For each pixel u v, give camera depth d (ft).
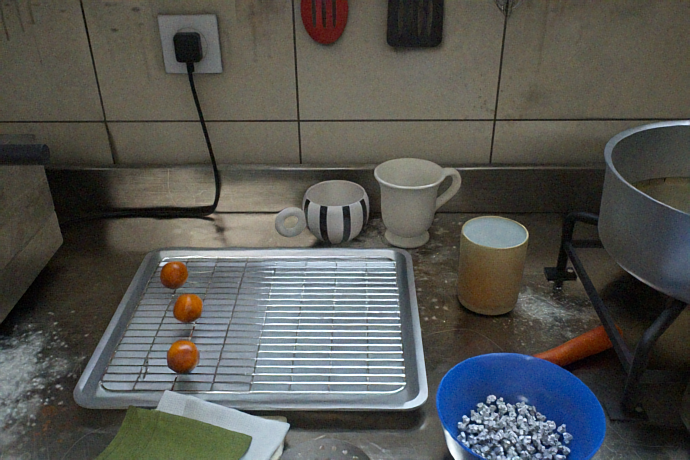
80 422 2.232
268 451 2.024
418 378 2.304
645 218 2.117
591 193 3.411
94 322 2.709
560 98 3.233
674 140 2.652
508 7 3.021
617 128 3.304
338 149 3.399
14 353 2.546
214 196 3.474
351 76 3.203
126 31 3.119
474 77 3.190
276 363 2.462
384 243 3.224
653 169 2.695
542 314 2.716
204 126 3.246
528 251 3.143
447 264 3.053
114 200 3.501
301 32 3.101
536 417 2.154
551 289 2.869
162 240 3.277
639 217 2.142
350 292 2.853
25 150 2.305
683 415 2.136
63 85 3.261
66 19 3.098
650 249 2.136
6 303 2.630
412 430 2.182
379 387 2.345
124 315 2.668
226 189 3.451
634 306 2.755
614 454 2.085
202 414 2.168
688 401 2.103
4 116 3.352
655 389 2.332
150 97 3.282
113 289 2.913
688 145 2.665
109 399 2.311
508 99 3.242
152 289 2.892
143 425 2.171
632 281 2.914
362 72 3.191
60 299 2.852
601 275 2.958
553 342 2.561
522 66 3.157
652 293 2.834
